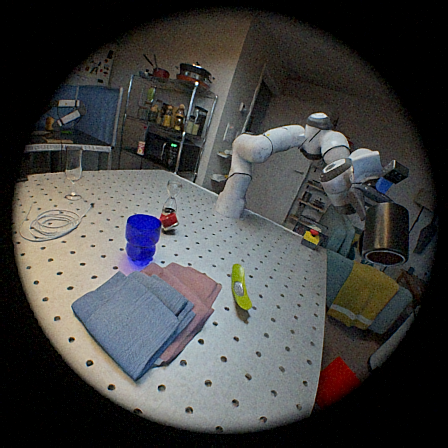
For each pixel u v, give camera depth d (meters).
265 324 0.409
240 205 0.911
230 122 1.934
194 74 1.455
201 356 0.305
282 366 0.326
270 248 0.755
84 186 0.729
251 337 0.369
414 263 2.440
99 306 0.295
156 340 0.276
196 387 0.257
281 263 0.675
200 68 1.435
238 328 0.380
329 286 1.468
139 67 2.073
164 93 1.986
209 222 0.796
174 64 1.845
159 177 1.153
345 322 1.411
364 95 2.200
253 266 0.603
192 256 0.552
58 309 0.282
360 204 0.368
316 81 2.446
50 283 0.318
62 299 0.302
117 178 0.932
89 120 1.930
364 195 0.400
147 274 0.391
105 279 0.380
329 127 0.753
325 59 1.782
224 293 0.459
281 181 2.995
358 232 2.613
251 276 0.559
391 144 2.307
